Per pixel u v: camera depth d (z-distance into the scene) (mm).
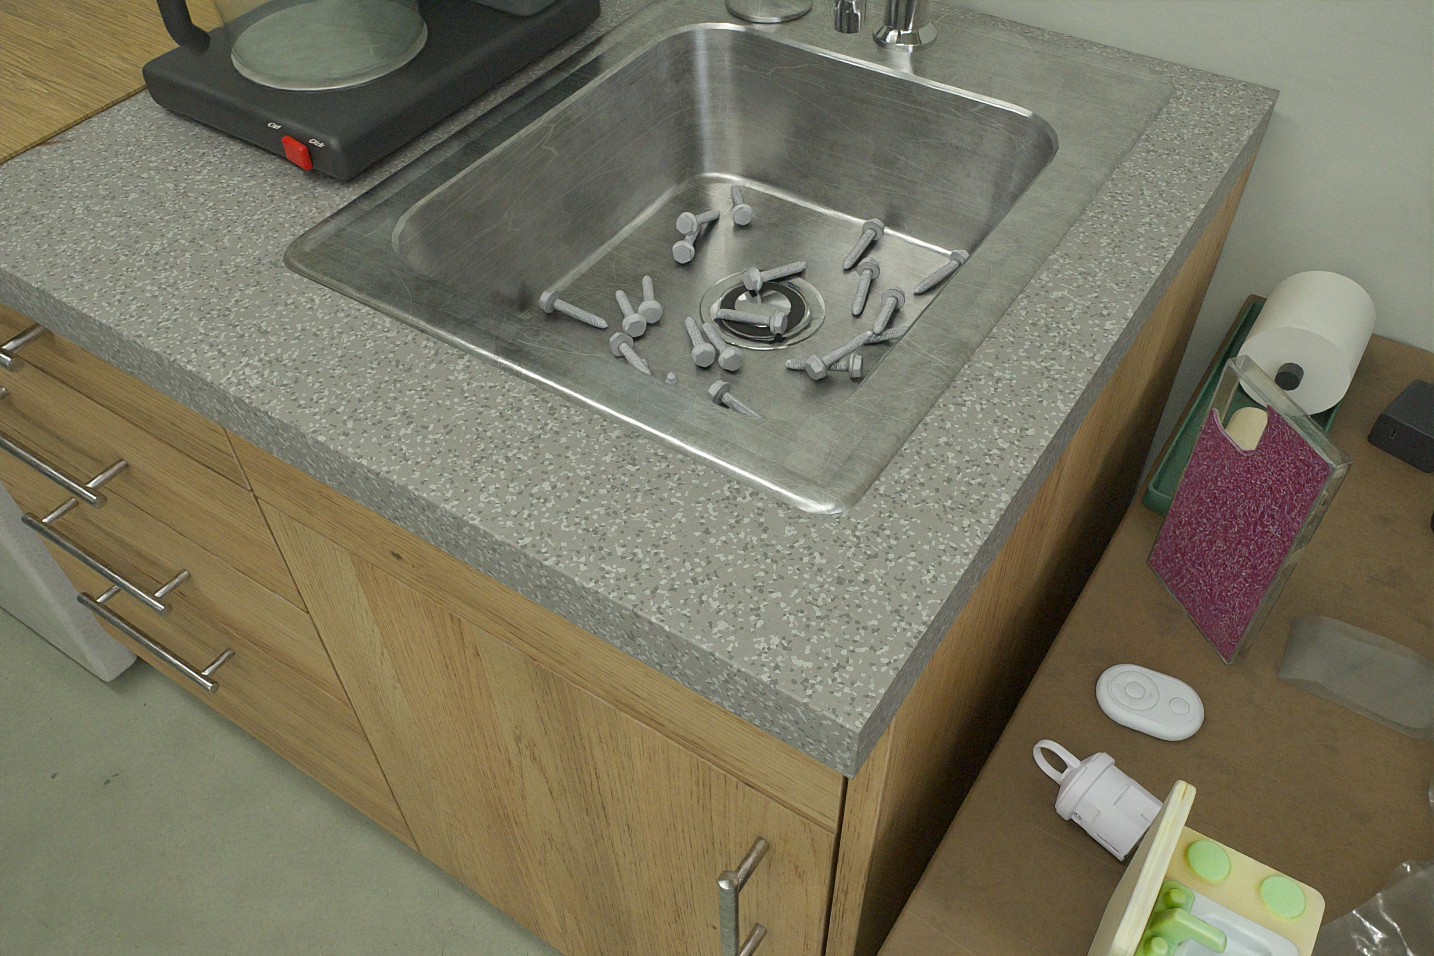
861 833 614
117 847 1399
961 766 813
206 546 954
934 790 741
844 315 834
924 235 887
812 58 855
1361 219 841
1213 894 488
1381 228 837
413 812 1129
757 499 554
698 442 574
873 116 854
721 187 947
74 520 1152
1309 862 594
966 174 838
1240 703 658
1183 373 1008
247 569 931
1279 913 479
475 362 624
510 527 544
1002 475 562
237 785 1452
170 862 1385
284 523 813
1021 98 796
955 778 812
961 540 534
